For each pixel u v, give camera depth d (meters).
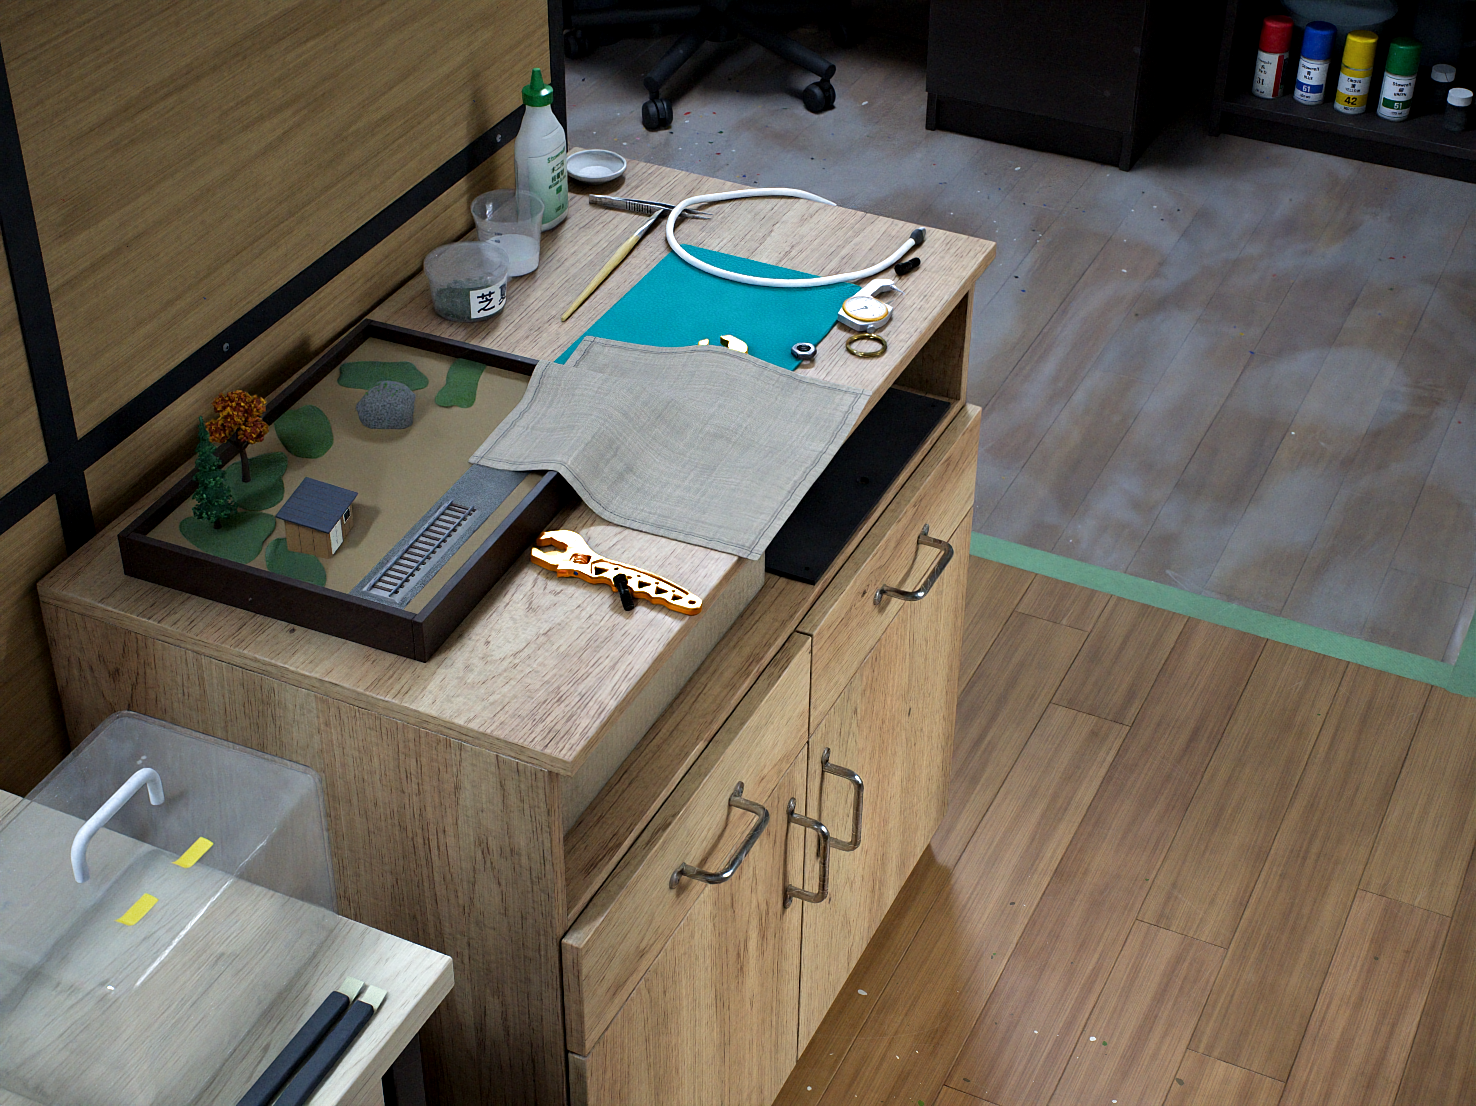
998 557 2.957
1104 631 2.834
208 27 1.670
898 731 2.212
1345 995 2.344
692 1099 1.921
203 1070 1.314
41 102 1.528
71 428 1.642
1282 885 2.473
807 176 3.839
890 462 2.072
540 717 1.526
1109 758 2.639
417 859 1.619
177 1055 1.323
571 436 1.740
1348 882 2.478
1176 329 3.439
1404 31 4.187
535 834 1.547
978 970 2.366
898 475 2.064
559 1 2.140
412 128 1.963
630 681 1.558
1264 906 2.447
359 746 1.579
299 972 1.377
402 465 1.727
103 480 1.697
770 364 1.884
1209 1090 2.240
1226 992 2.345
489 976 1.656
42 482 1.629
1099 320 3.458
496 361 1.840
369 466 1.725
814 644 1.898
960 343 2.135
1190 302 3.506
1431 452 3.172
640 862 1.666
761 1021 2.046
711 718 1.784
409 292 1.990
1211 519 3.034
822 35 4.318
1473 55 4.104
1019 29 3.793
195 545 1.640
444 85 1.993
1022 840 2.526
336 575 1.612
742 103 4.070
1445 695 2.740
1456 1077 2.258
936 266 2.038
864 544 1.993
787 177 3.836
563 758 1.493
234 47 1.704
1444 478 3.119
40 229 1.560
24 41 1.497
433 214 2.033
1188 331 3.434
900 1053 2.274
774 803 1.912
